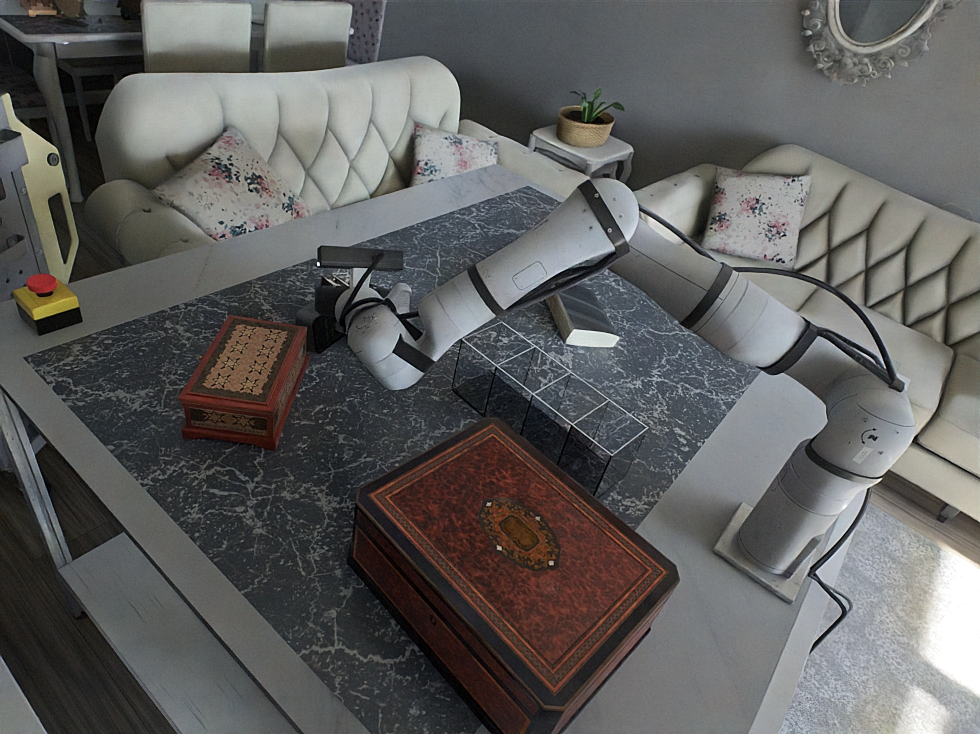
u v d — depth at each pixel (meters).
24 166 1.526
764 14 2.944
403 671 0.722
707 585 0.900
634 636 0.715
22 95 2.785
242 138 2.154
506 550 0.730
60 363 0.989
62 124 2.825
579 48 3.581
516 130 4.057
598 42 3.497
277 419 0.937
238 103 2.132
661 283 0.799
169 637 1.343
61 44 2.668
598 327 1.305
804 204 2.886
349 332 0.820
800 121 3.015
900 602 2.085
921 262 2.712
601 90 3.298
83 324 1.070
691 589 0.889
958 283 2.658
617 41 3.428
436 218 1.641
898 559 2.236
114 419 0.924
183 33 2.653
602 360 1.285
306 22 3.062
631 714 0.736
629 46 3.397
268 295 1.236
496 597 0.680
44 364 0.981
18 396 0.923
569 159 3.232
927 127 2.717
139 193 1.931
